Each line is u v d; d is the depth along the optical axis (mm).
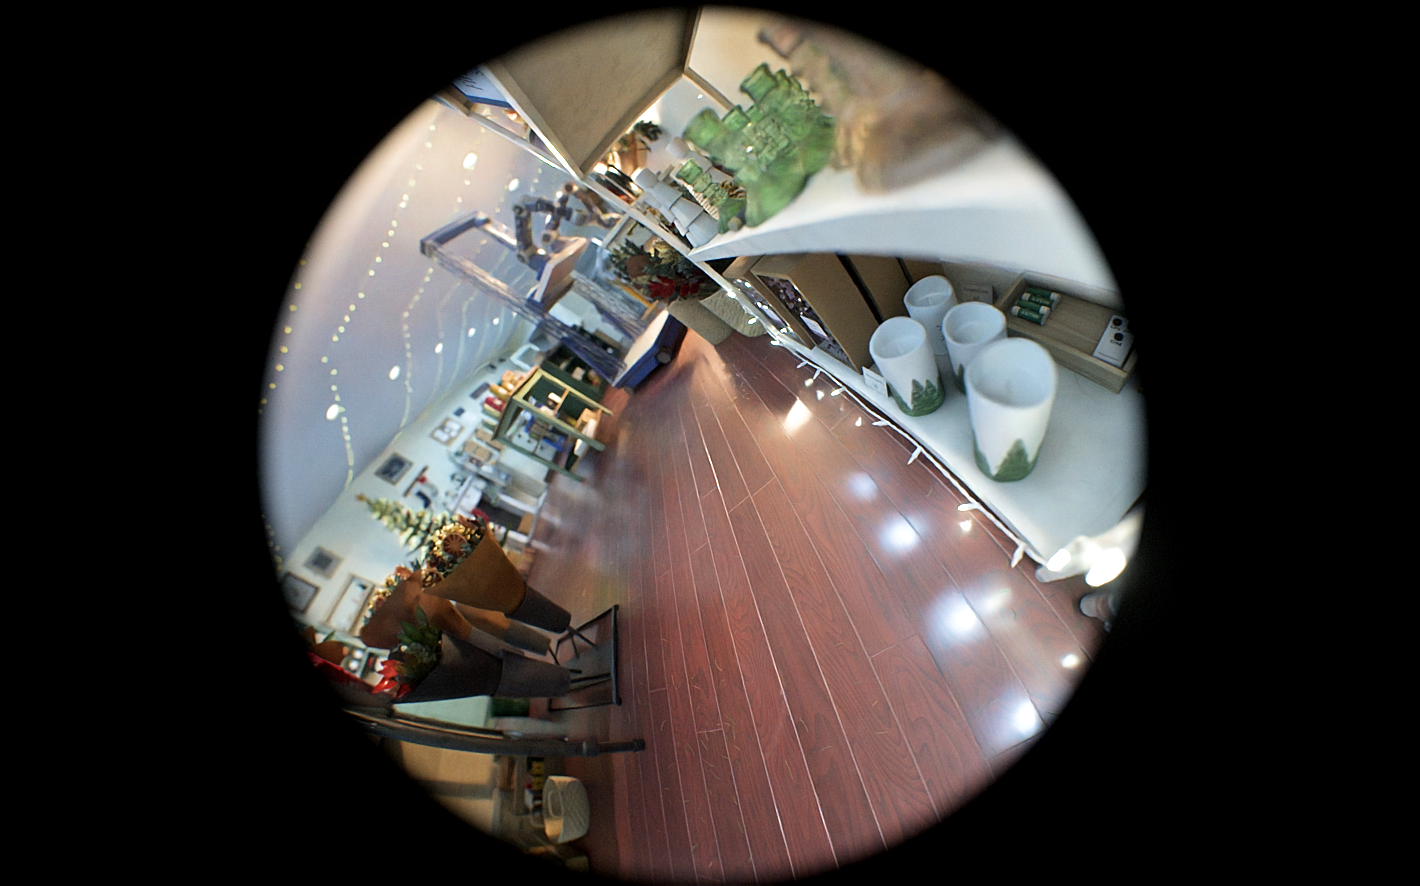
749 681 404
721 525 681
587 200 1317
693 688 474
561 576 1470
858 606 350
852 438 509
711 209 454
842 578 395
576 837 335
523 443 4063
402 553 1956
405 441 2697
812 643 370
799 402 677
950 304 264
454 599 484
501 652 513
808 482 546
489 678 402
